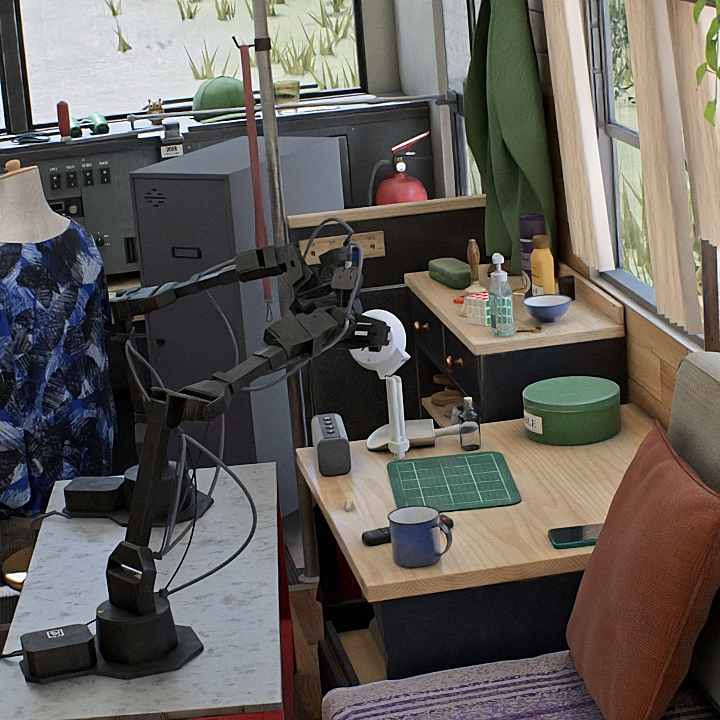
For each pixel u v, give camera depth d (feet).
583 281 13.416
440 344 13.795
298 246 14.651
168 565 11.567
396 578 10.099
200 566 11.513
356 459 12.053
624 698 8.822
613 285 13.119
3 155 17.321
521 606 10.243
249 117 14.325
